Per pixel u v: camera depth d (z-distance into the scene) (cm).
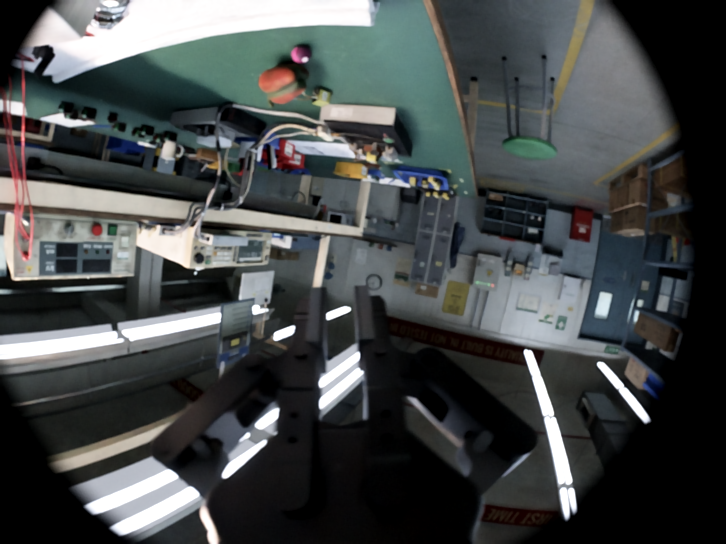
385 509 6.0
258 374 11.0
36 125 299.1
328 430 9.1
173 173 386.0
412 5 31.1
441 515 6.1
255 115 92.9
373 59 48.0
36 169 54.1
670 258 338.3
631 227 208.2
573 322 457.2
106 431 218.6
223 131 91.7
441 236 533.8
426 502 6.5
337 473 7.7
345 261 659.0
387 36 39.9
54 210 49.4
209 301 738.0
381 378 10.6
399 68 49.4
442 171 126.3
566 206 473.6
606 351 415.6
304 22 32.6
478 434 8.6
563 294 459.6
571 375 447.3
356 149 87.3
